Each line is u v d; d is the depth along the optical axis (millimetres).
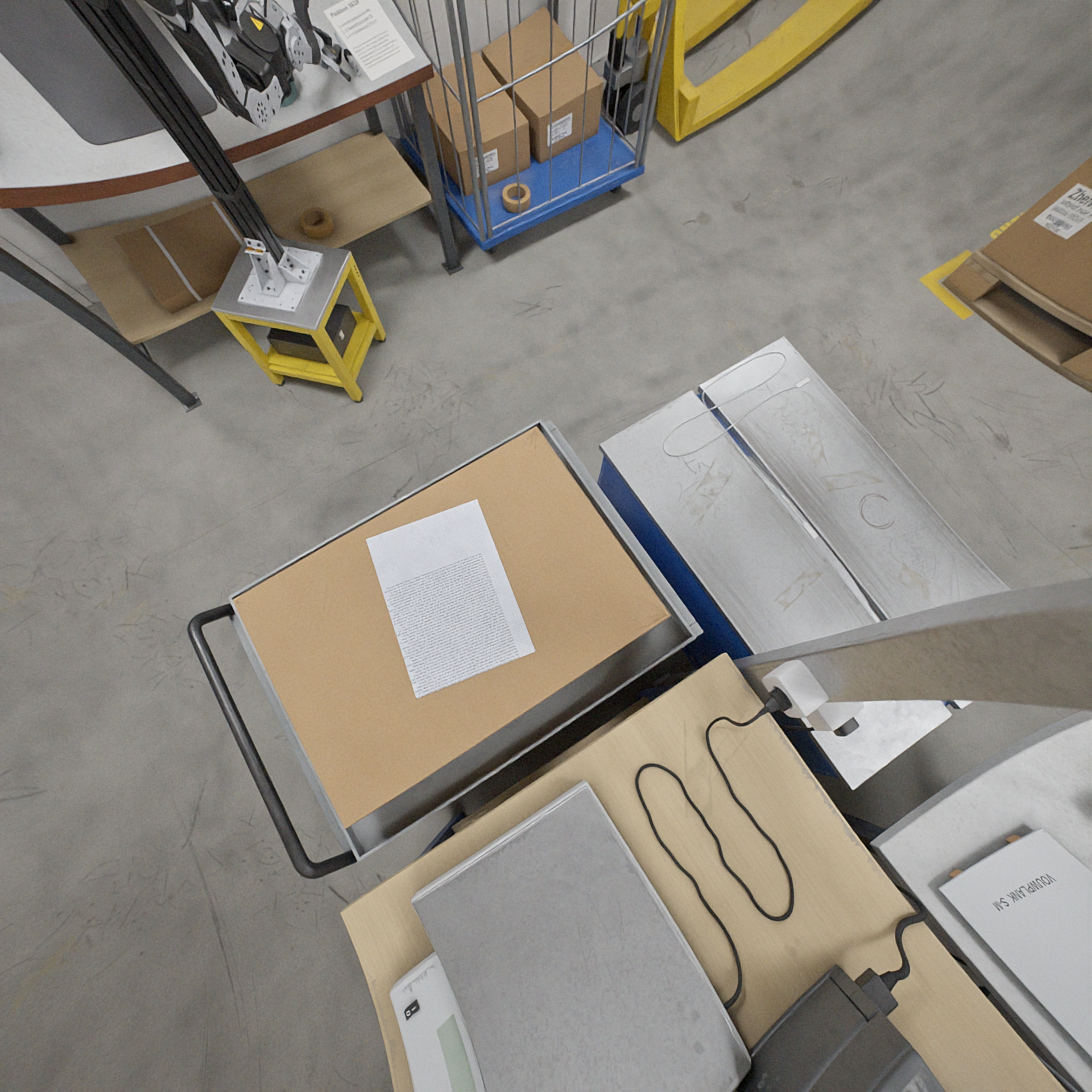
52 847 1783
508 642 962
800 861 947
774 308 2338
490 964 862
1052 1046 992
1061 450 2145
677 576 1380
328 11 1661
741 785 983
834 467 1307
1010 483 2109
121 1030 1670
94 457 2152
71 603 1989
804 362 1388
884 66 2680
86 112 1534
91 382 2245
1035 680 462
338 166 2233
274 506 2091
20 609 1985
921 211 2476
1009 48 2645
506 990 853
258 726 1867
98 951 1712
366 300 2048
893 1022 898
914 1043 895
